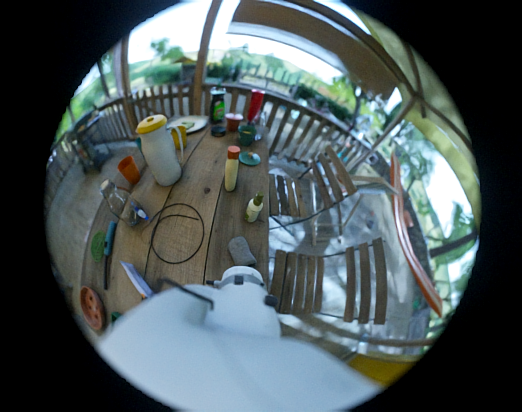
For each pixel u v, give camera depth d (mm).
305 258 700
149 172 374
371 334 757
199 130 586
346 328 826
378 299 298
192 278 271
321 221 1490
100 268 144
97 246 165
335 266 1223
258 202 312
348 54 383
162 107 899
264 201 461
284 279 617
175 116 625
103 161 891
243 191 457
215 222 370
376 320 243
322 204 1136
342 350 648
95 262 139
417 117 535
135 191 320
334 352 638
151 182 359
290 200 893
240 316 81
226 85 836
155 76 2934
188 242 315
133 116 833
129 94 541
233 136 625
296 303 549
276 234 1233
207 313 76
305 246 1253
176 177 380
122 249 220
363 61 378
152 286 216
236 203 424
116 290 148
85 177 619
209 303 85
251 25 277
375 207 2251
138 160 380
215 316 76
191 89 816
